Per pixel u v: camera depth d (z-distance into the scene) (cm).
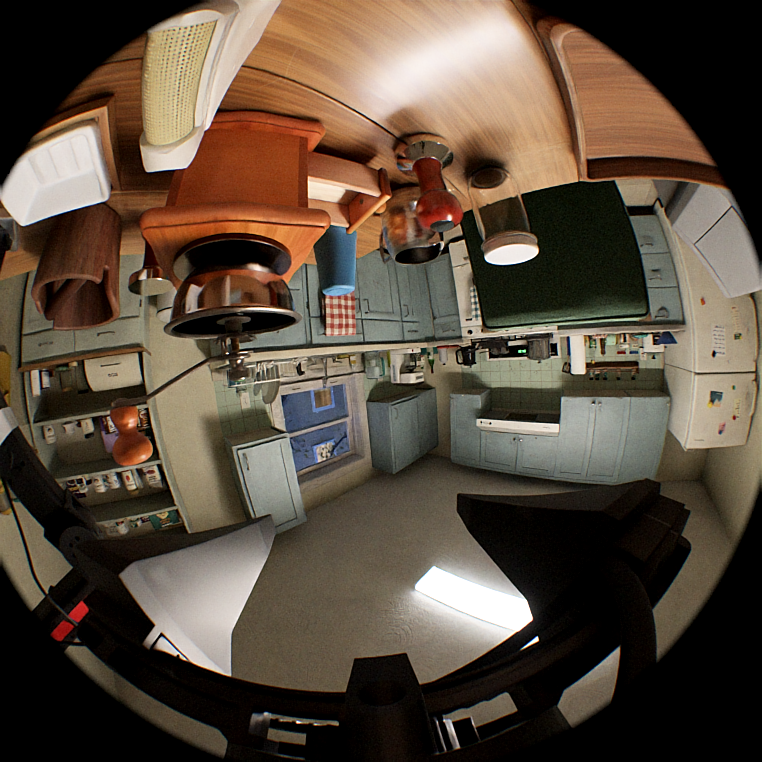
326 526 172.6
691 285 41.4
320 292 140.2
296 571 121.4
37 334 40.7
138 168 9.6
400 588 104.3
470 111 10.6
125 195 11.7
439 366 276.1
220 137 9.5
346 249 32.4
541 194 33.5
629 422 110.5
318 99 9.8
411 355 227.5
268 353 115.6
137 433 11.2
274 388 138.8
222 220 10.2
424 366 291.6
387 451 231.3
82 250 9.6
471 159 17.1
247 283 12.4
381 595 100.4
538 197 34.3
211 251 11.9
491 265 48.7
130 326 84.8
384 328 177.6
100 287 16.5
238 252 12.9
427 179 16.3
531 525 5.3
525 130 11.0
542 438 169.7
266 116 9.9
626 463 110.2
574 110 5.0
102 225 11.1
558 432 151.1
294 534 161.8
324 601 97.1
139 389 109.1
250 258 13.8
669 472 86.0
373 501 206.4
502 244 18.4
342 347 148.1
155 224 8.1
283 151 12.1
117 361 80.3
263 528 8.4
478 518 8.0
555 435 159.7
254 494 133.6
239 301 12.0
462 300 176.8
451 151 15.3
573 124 6.7
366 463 243.1
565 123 8.0
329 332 136.9
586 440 139.8
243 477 131.6
